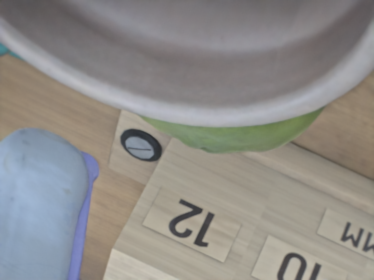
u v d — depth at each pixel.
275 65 0.241
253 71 0.244
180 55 0.254
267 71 0.241
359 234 0.381
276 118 0.235
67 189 0.128
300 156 0.389
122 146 0.410
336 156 0.389
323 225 0.380
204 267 0.361
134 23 0.258
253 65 0.245
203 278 0.359
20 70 0.420
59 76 0.250
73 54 0.251
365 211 0.387
